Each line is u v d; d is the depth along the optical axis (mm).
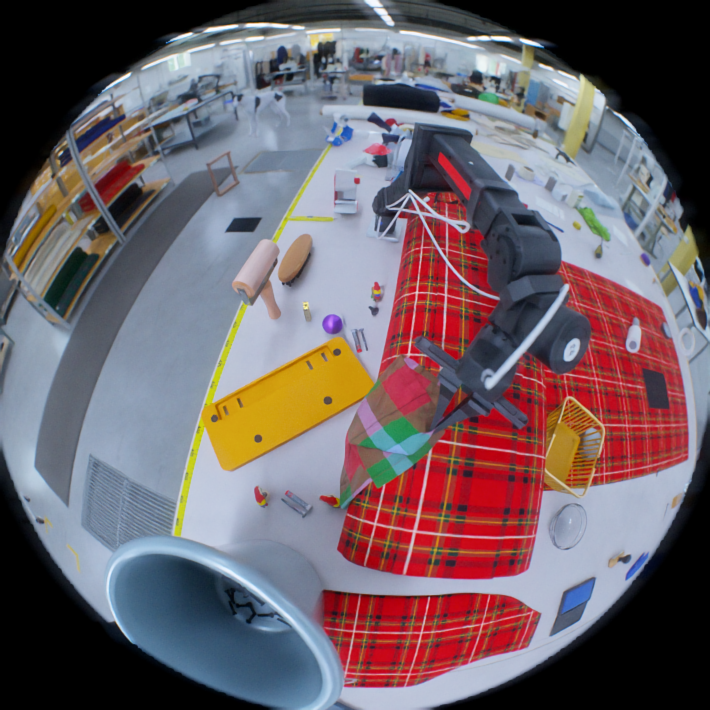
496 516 296
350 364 534
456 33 5396
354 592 361
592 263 740
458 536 288
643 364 549
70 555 800
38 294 1222
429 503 311
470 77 4063
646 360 555
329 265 680
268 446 462
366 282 654
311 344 578
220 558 178
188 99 5170
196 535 395
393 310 507
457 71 7396
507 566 265
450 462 335
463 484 320
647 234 2576
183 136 3292
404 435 342
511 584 344
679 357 561
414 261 517
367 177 898
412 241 555
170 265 1951
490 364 217
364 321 603
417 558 278
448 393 302
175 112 2735
